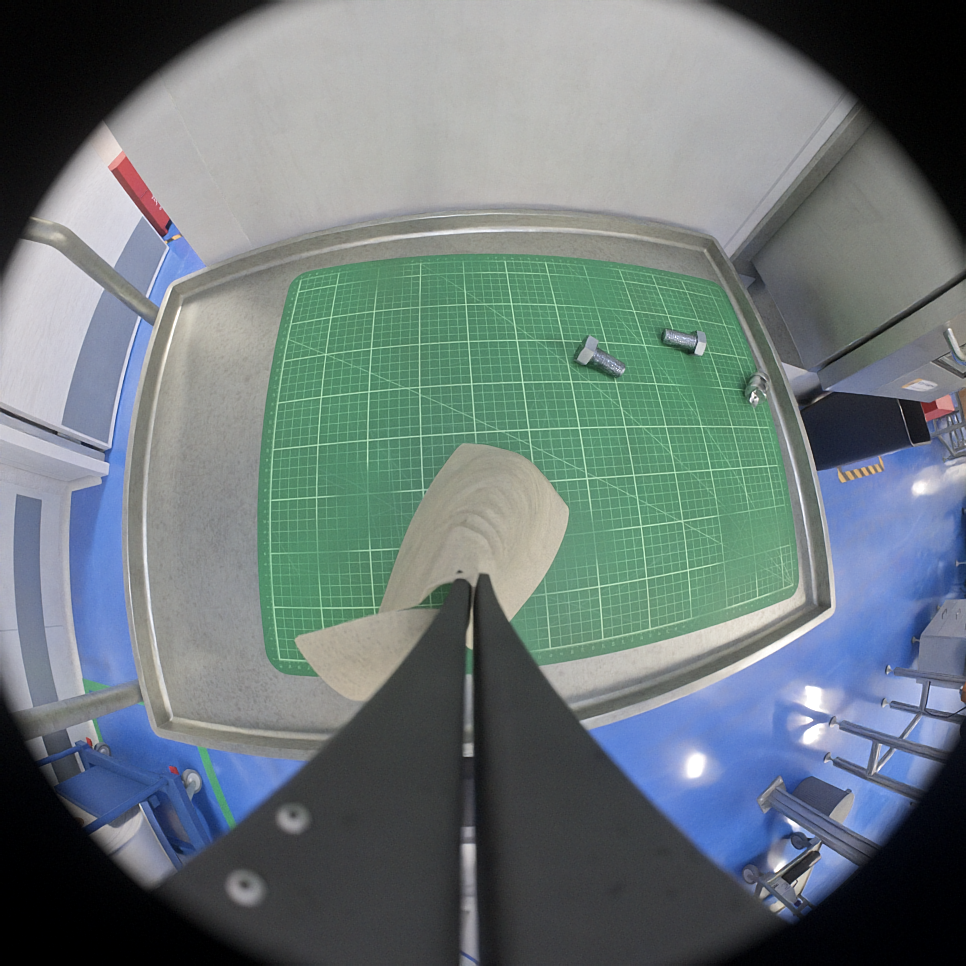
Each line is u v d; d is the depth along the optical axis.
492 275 0.354
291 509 0.286
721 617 0.298
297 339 0.320
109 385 0.901
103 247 0.687
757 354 0.374
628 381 0.339
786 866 0.594
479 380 0.325
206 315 0.322
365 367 0.319
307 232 0.352
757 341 0.371
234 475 0.290
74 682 0.662
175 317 0.318
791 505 0.335
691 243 0.401
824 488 1.165
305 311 0.328
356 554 0.284
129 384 0.995
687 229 0.383
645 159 0.291
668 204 0.362
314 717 0.252
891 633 1.059
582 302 0.356
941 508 1.313
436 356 0.327
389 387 0.316
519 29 0.137
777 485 0.334
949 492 1.376
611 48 0.150
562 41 0.149
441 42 0.147
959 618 0.803
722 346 0.366
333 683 0.101
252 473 0.292
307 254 0.347
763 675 0.978
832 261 0.284
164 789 0.559
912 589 1.131
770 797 0.828
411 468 0.303
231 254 0.336
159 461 0.283
